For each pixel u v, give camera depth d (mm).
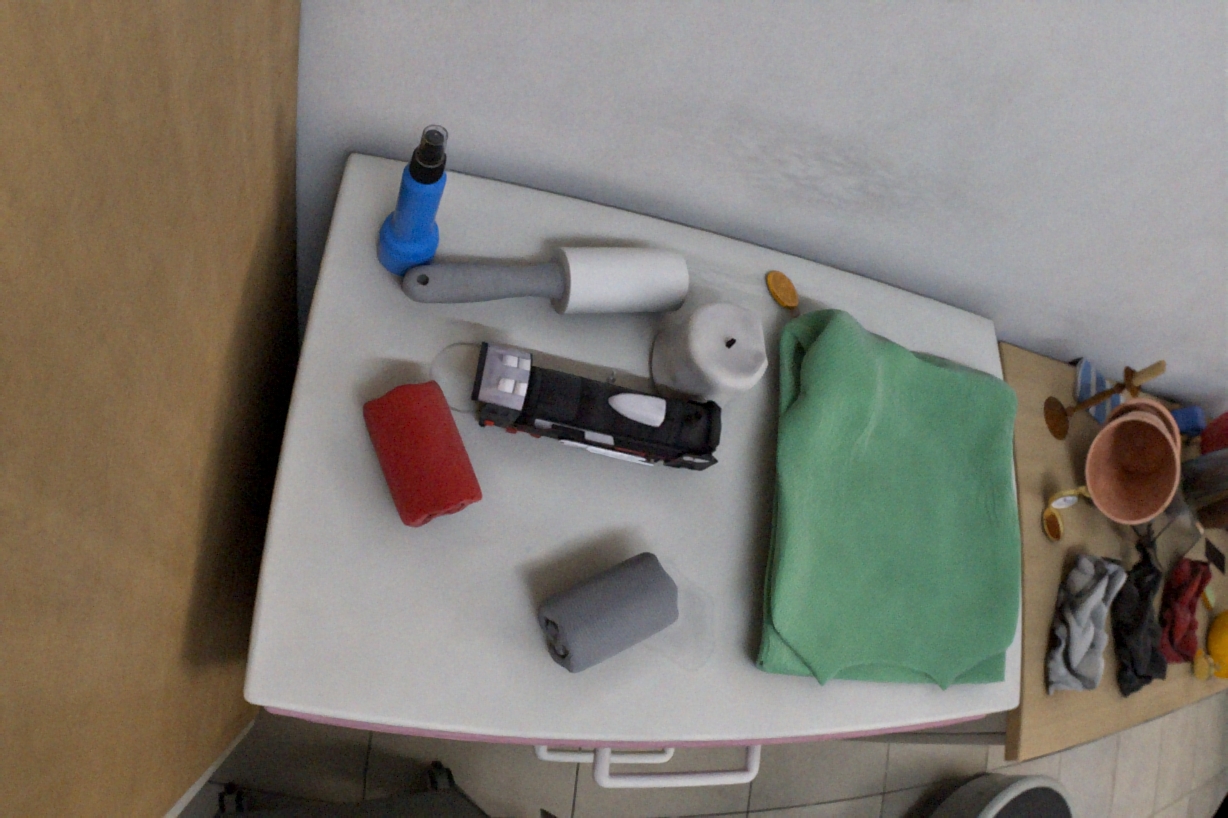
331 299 561
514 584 513
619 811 1270
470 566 511
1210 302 614
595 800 1271
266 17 377
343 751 1218
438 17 488
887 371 608
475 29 496
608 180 643
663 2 451
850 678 529
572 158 621
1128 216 531
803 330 610
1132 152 455
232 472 601
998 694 558
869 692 534
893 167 561
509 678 487
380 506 513
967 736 687
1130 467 725
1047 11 367
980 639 550
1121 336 736
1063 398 774
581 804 1264
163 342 324
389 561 500
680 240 654
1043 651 632
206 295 397
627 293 570
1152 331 708
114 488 278
